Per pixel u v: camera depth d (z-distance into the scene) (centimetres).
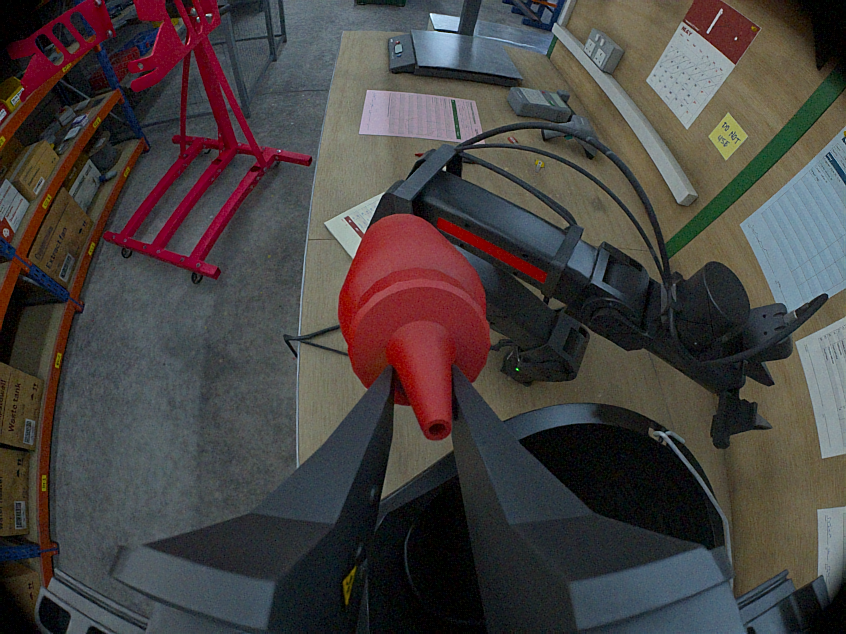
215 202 165.2
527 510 5.4
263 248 157.2
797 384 36.3
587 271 28.7
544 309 40.9
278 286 150.2
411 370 8.7
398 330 10.1
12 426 75.8
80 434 106.0
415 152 69.9
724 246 52.3
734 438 49.1
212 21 75.6
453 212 30.7
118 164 154.4
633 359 56.4
